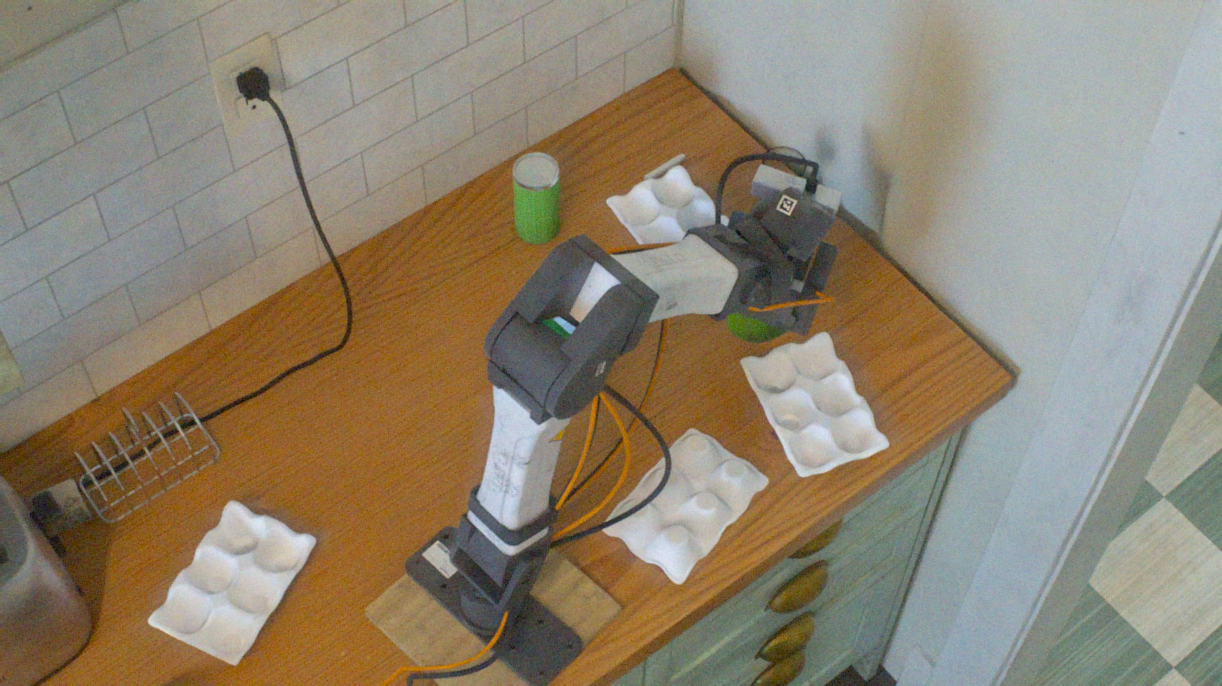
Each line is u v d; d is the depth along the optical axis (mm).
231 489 1819
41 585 1575
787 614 2122
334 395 1890
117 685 1684
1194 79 1435
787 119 2066
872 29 1823
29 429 1841
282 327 1943
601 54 2065
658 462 1842
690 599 1752
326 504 1810
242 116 1715
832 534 1927
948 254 1931
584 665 1708
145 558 1768
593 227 2032
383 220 2011
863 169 1985
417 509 1808
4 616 1557
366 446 1853
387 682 1670
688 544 1756
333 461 1841
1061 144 1662
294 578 1758
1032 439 1952
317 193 1894
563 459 1847
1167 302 1623
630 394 1896
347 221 1966
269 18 1655
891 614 2473
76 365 1821
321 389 1894
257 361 1915
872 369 1920
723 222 1996
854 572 2218
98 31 1520
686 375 1912
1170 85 1489
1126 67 1525
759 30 2011
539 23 1944
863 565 2223
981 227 1850
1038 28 1598
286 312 1955
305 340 1932
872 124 1920
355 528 1794
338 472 1833
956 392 1904
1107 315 1714
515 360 1434
